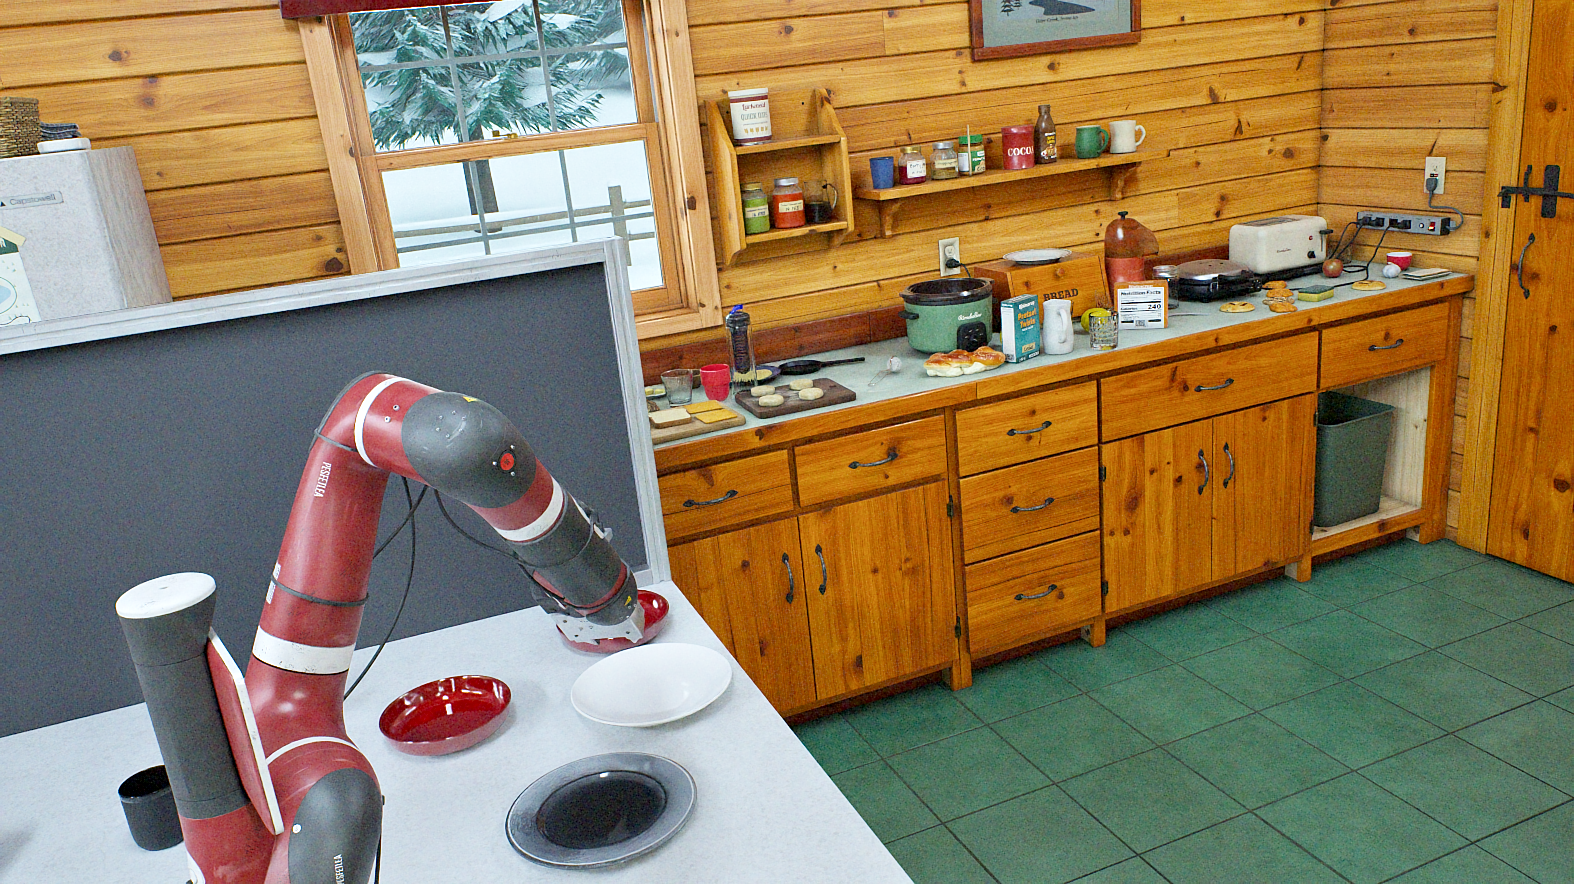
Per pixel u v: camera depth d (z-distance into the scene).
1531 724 2.898
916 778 2.948
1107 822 2.705
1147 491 3.391
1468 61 3.533
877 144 3.481
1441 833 2.552
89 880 1.698
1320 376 3.538
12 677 2.126
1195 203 3.969
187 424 2.127
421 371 2.254
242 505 2.196
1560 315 3.410
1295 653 3.338
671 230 3.412
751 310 3.460
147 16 2.723
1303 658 3.307
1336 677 3.195
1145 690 3.232
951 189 3.415
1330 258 3.976
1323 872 2.474
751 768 1.798
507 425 1.251
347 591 1.311
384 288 2.155
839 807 1.680
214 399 2.133
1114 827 2.685
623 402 2.413
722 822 1.674
